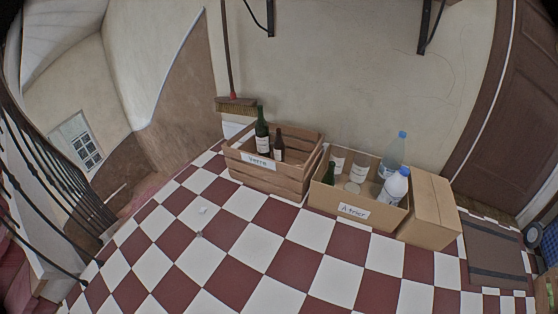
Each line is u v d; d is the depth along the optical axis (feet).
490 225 1.581
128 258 1.573
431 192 1.716
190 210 2.247
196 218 2.149
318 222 2.106
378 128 2.158
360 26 1.450
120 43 3.368
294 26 1.773
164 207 2.269
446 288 1.198
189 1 1.912
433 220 1.416
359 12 1.339
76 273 1.092
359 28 1.471
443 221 1.384
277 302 1.399
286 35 1.898
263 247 1.866
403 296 1.284
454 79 1.227
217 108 3.107
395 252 1.696
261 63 2.328
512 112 0.990
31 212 0.693
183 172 2.878
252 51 2.247
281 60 2.175
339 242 1.879
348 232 1.972
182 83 3.313
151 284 1.393
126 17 2.540
